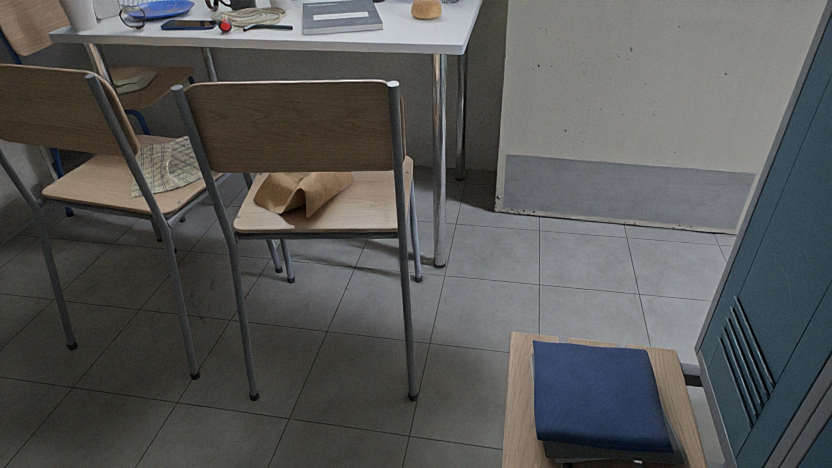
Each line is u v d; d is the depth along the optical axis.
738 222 1.875
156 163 1.454
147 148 1.523
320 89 0.976
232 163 1.088
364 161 1.078
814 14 1.482
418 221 2.034
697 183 1.825
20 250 1.948
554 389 0.836
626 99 1.718
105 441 1.305
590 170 1.880
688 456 0.783
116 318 1.650
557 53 1.683
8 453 1.285
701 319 1.584
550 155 1.881
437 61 1.411
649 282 1.722
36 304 1.711
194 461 1.256
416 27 1.461
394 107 0.968
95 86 1.030
